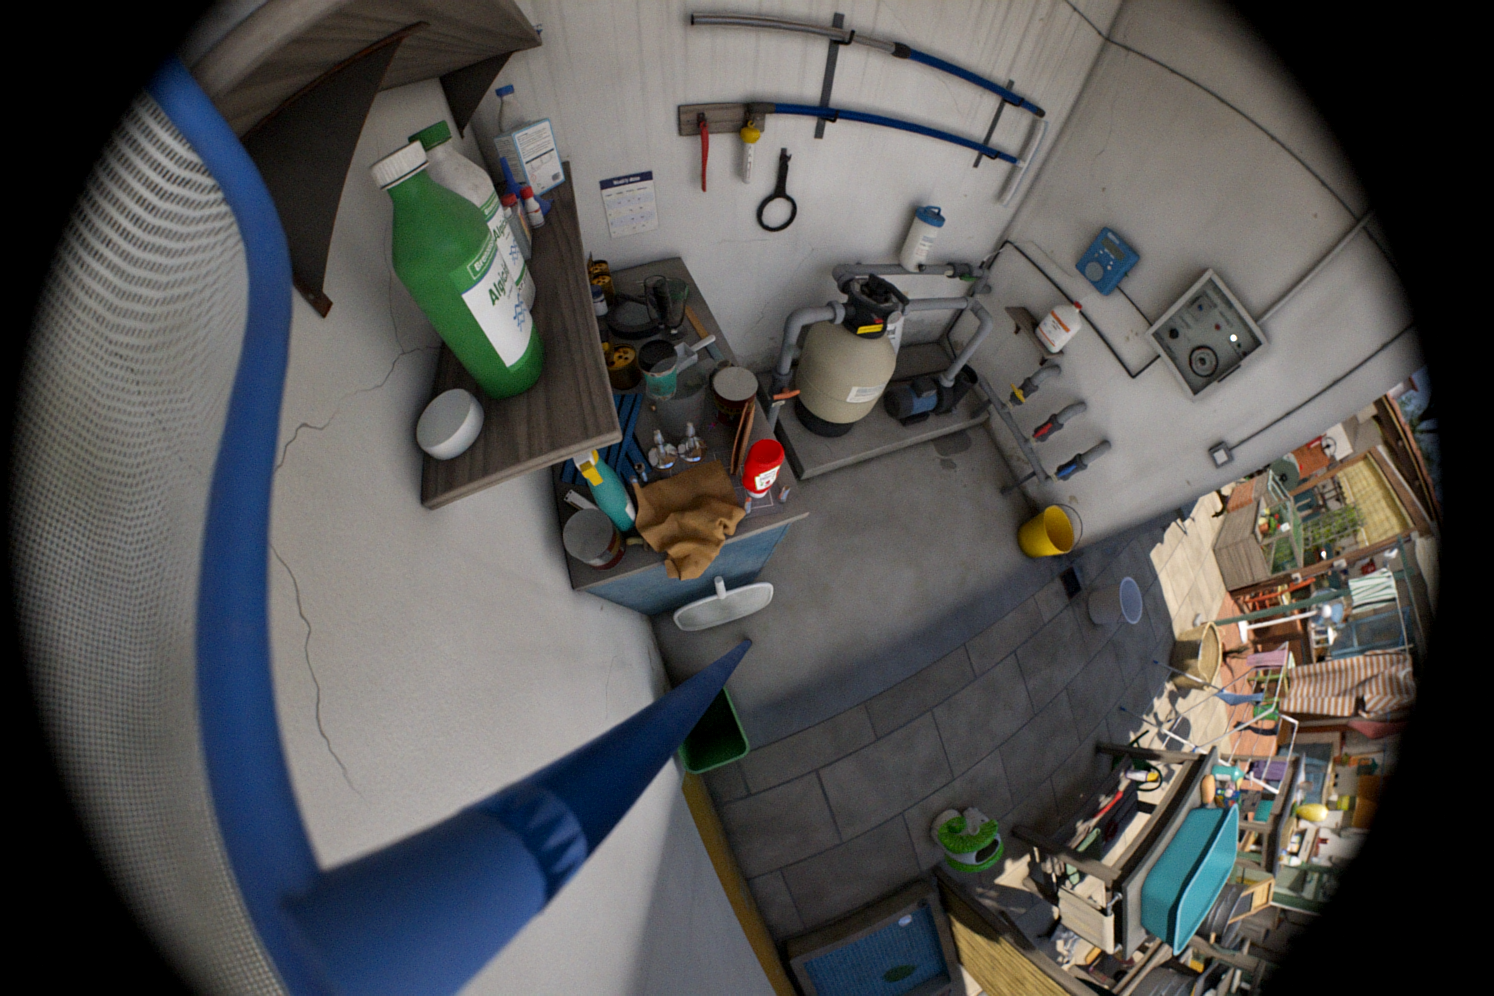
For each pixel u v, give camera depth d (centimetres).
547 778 8.0
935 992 61.7
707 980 32.0
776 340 162.9
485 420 30.5
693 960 33.4
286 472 12.6
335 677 12.9
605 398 31.4
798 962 77.6
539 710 36.8
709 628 144.3
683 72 50.4
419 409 29.6
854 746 126.2
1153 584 149.0
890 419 173.3
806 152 79.0
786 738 128.1
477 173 21.0
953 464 176.4
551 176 51.6
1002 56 40.6
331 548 15.6
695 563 66.6
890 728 128.5
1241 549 126.2
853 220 107.4
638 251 99.1
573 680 50.3
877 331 112.5
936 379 157.3
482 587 34.8
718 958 41.1
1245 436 45.1
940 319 179.1
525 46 27.6
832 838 110.8
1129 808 79.4
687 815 76.7
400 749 15.5
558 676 45.8
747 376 71.7
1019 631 142.5
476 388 32.1
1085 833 78.5
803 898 99.4
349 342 19.1
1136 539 162.0
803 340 168.4
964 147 77.4
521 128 39.0
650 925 31.0
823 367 126.7
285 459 12.5
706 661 139.3
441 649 24.5
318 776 8.8
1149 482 92.4
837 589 151.1
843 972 78.2
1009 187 89.8
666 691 121.6
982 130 69.6
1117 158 49.0
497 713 28.6
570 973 14.9
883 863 104.4
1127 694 123.6
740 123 66.3
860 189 94.6
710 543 65.6
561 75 42.6
